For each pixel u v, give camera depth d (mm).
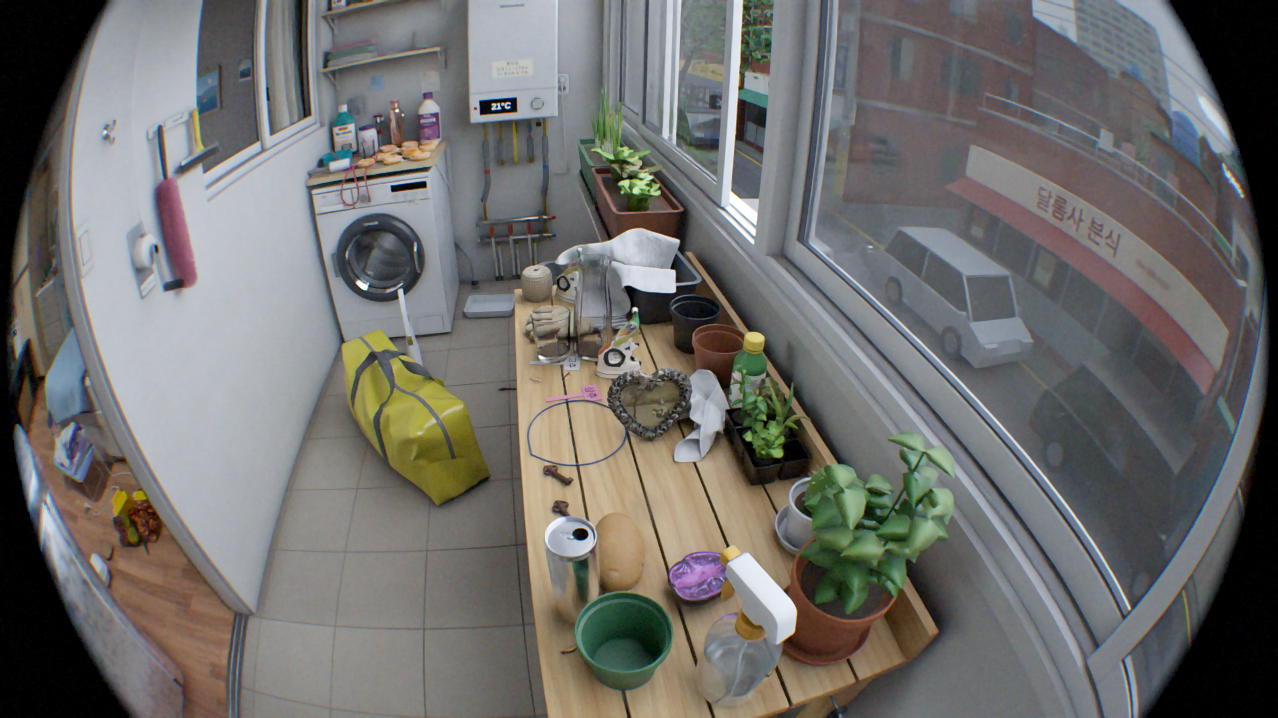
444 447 1674
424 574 1486
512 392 2293
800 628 536
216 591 1132
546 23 2254
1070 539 377
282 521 1571
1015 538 445
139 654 603
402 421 1656
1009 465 487
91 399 1371
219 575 1092
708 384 981
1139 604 223
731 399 951
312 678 1084
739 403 939
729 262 1194
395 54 2174
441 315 2609
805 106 862
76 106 327
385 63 2382
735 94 1122
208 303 1269
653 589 654
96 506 1255
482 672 1224
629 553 638
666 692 526
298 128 2035
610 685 521
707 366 991
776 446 781
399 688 1134
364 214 2244
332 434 1991
